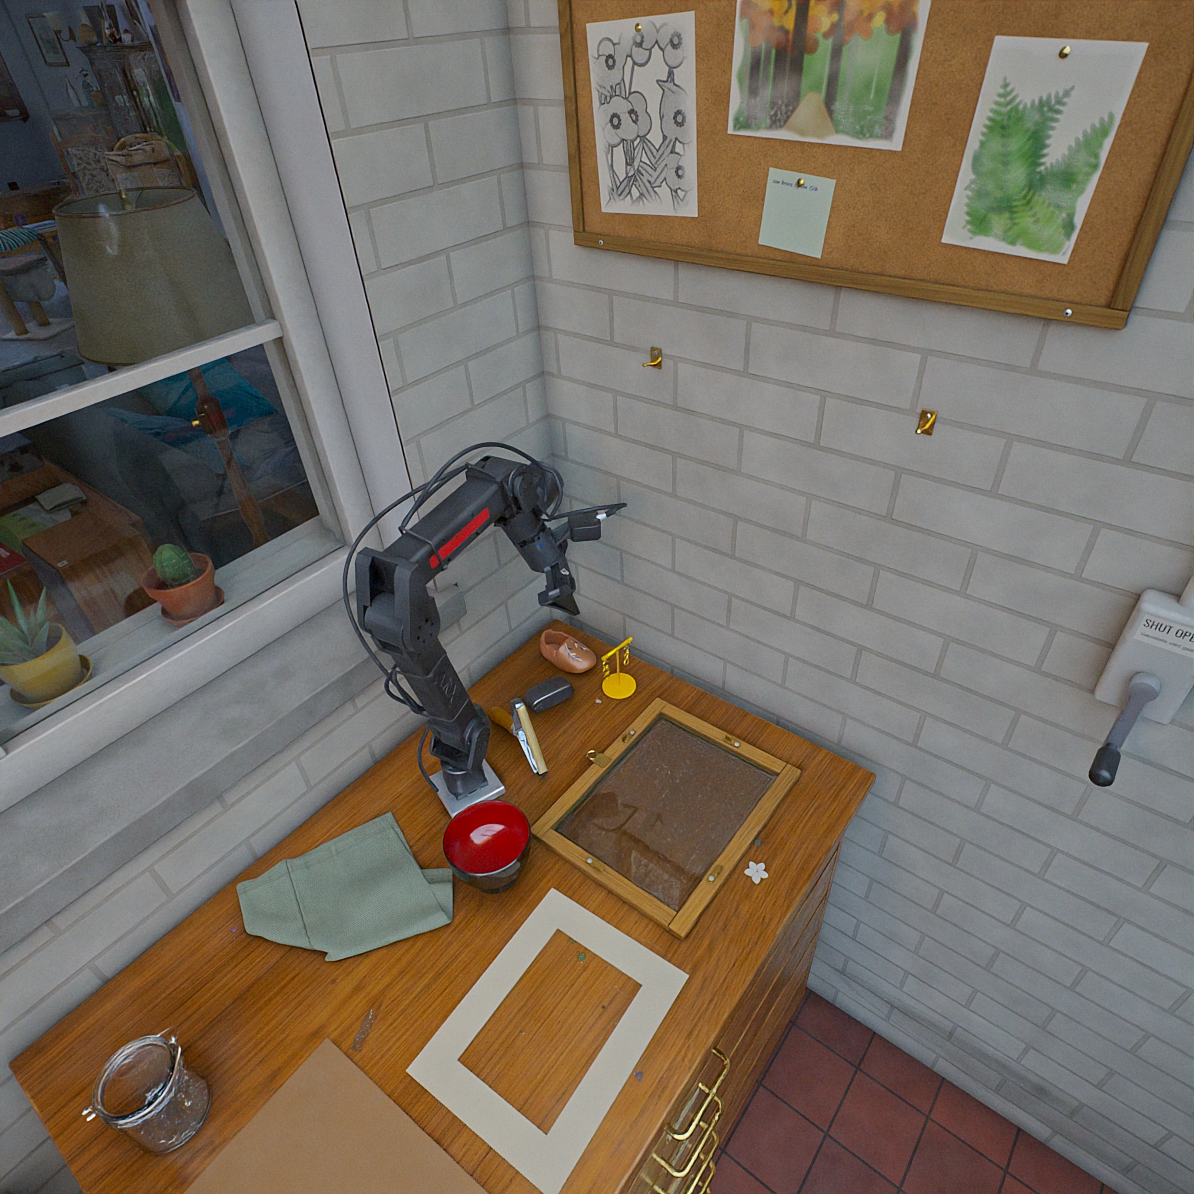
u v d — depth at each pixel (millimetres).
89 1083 904
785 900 1039
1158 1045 1194
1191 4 591
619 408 1194
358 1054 914
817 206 840
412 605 896
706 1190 1359
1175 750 925
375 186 905
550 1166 816
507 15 962
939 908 1346
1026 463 857
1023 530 899
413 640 916
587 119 959
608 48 893
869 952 1550
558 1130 841
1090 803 1039
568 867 1095
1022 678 1003
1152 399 751
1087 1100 1370
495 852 1079
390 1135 845
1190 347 711
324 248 955
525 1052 907
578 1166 817
